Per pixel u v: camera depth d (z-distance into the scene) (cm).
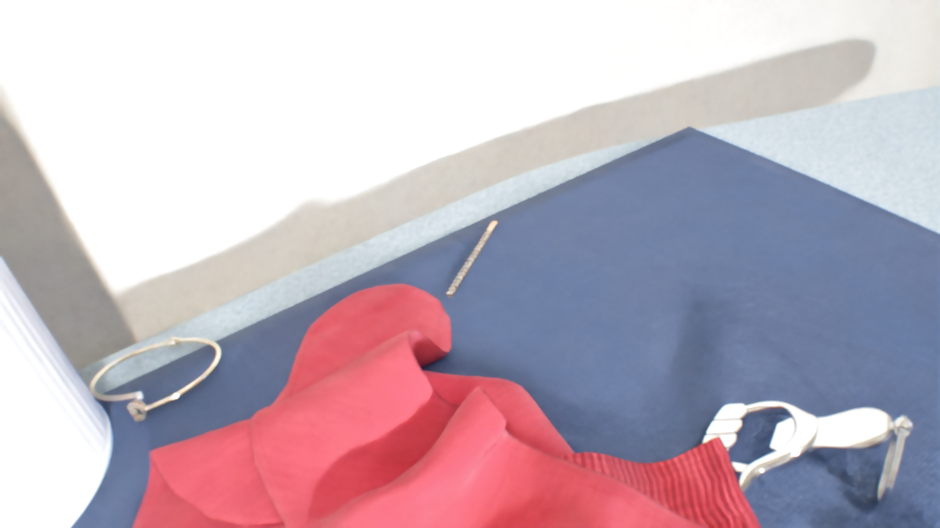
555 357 27.5
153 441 27.2
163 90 38.7
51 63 34.9
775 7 61.6
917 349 24.3
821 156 37.2
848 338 25.5
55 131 36.5
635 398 25.0
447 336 29.3
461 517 21.3
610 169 39.2
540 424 23.3
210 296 46.1
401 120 47.6
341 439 23.1
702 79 60.8
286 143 44.1
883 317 26.0
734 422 22.3
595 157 41.3
